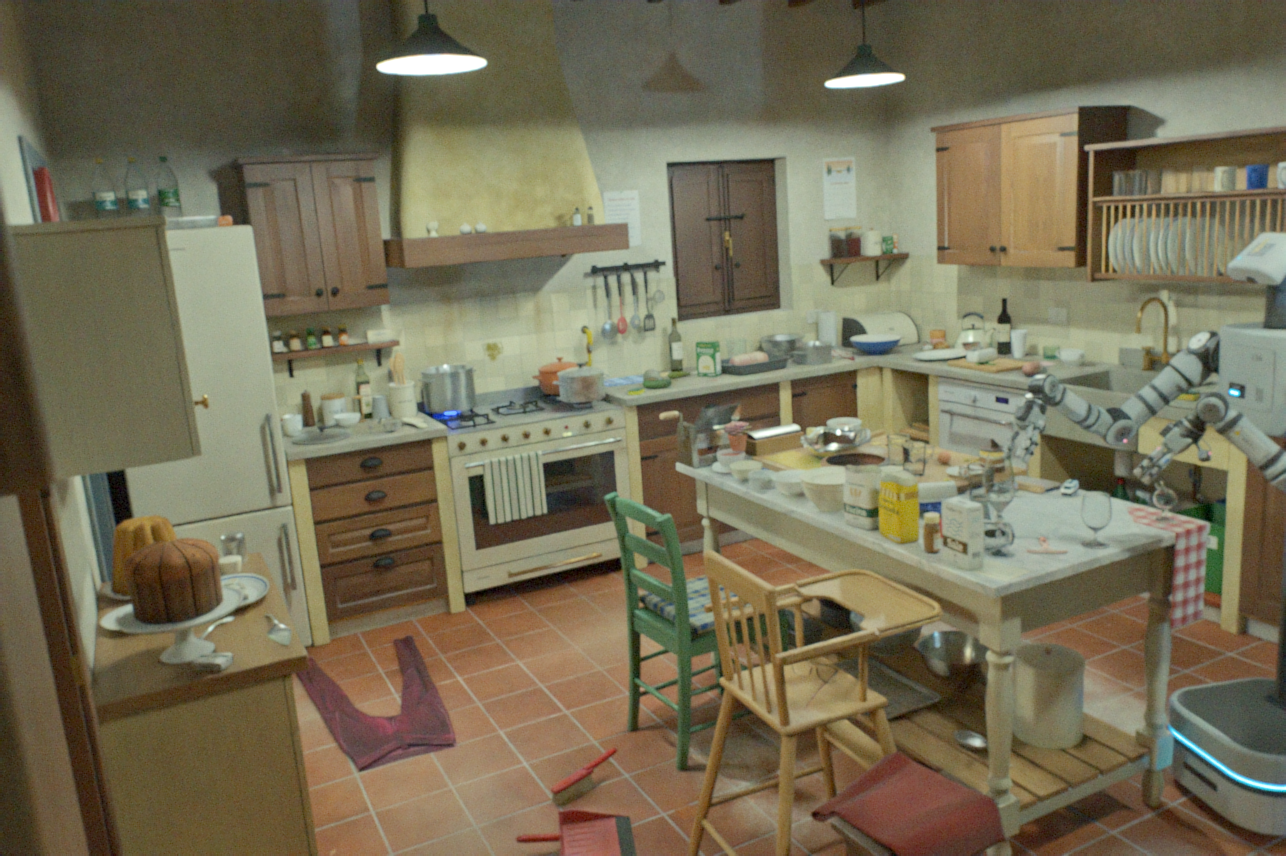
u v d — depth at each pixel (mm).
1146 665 2894
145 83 4410
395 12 4731
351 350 4865
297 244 4516
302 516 4408
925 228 6075
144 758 2244
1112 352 5029
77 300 2160
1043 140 4807
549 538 4949
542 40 4799
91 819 2034
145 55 4394
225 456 4152
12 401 223
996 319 5673
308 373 4898
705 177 5819
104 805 2060
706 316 6001
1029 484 3184
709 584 2625
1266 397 2642
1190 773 2962
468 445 4693
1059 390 2870
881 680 3431
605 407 5038
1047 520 2895
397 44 4784
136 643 2488
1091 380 4848
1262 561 3888
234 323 4091
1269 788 2727
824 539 3166
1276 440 3759
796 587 2779
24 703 259
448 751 3551
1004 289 5588
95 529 3011
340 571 4521
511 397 5364
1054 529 2817
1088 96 4939
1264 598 3903
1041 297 5369
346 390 4992
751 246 6038
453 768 3438
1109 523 2835
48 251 2122
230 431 4146
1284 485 2372
